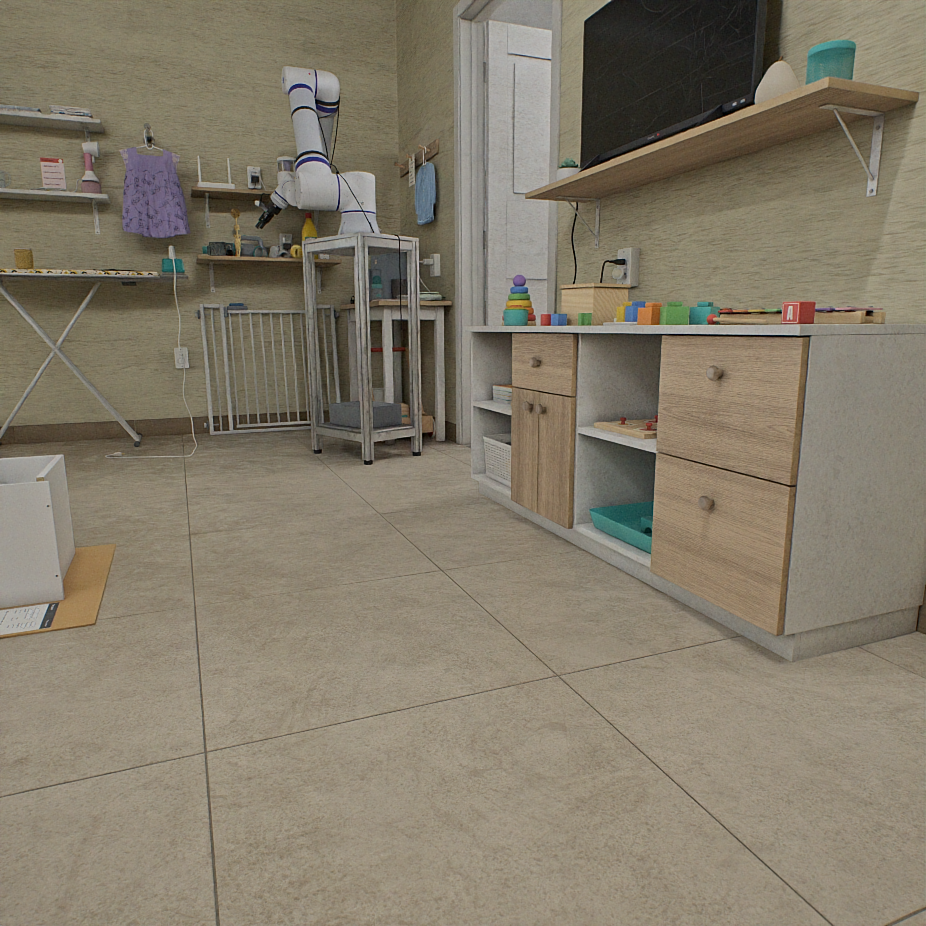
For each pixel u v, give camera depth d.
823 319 1.303
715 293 1.893
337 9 4.028
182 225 3.713
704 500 1.377
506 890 0.779
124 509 2.424
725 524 1.366
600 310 2.026
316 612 1.540
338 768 0.995
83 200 3.664
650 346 1.923
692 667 1.283
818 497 1.242
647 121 1.892
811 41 1.556
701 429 1.407
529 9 4.434
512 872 0.804
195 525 2.223
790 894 0.771
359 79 4.142
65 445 3.757
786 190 1.650
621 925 0.732
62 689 1.218
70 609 1.551
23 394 3.598
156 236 3.723
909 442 1.307
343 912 0.751
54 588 1.594
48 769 0.997
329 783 0.963
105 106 3.689
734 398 1.317
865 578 1.329
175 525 2.224
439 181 3.711
